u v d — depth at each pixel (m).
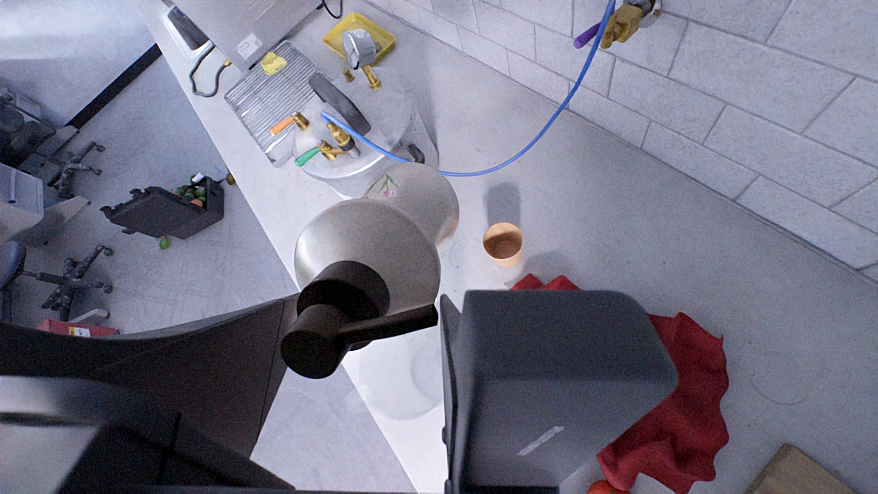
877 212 0.335
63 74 3.246
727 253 0.448
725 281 0.437
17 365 0.051
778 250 0.431
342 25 0.939
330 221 0.134
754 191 0.430
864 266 0.386
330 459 1.425
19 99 3.016
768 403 0.380
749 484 0.360
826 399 0.365
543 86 0.618
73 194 3.067
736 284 0.432
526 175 0.589
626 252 0.489
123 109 3.399
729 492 0.363
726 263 0.444
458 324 0.095
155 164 2.785
